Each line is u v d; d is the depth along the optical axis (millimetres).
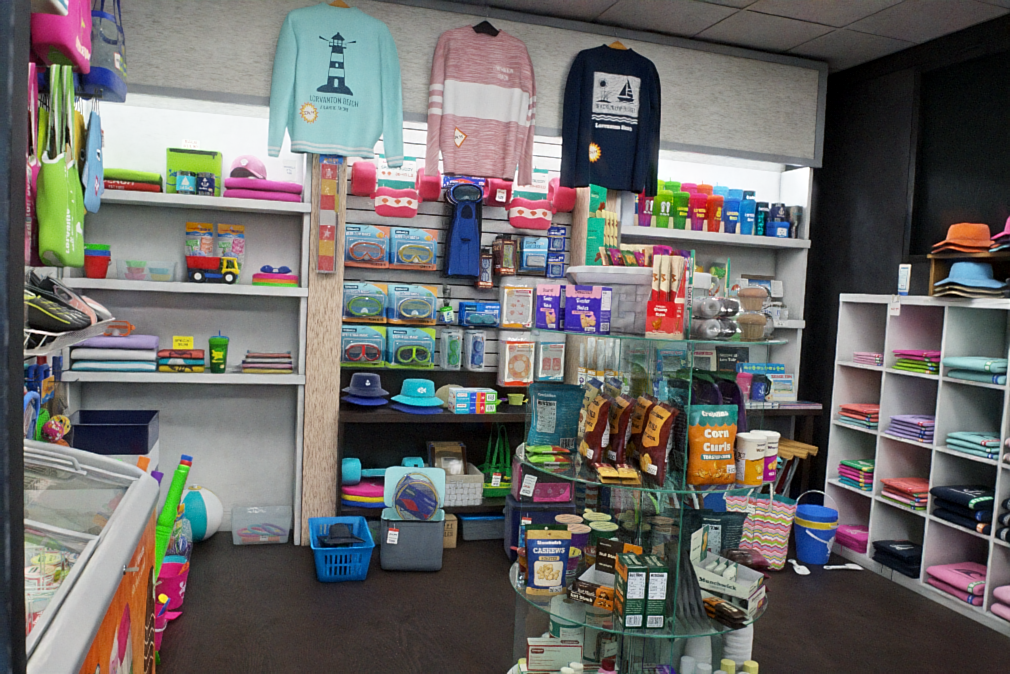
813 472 5054
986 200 3912
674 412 2052
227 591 3372
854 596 3654
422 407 4086
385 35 3836
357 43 3796
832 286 4931
